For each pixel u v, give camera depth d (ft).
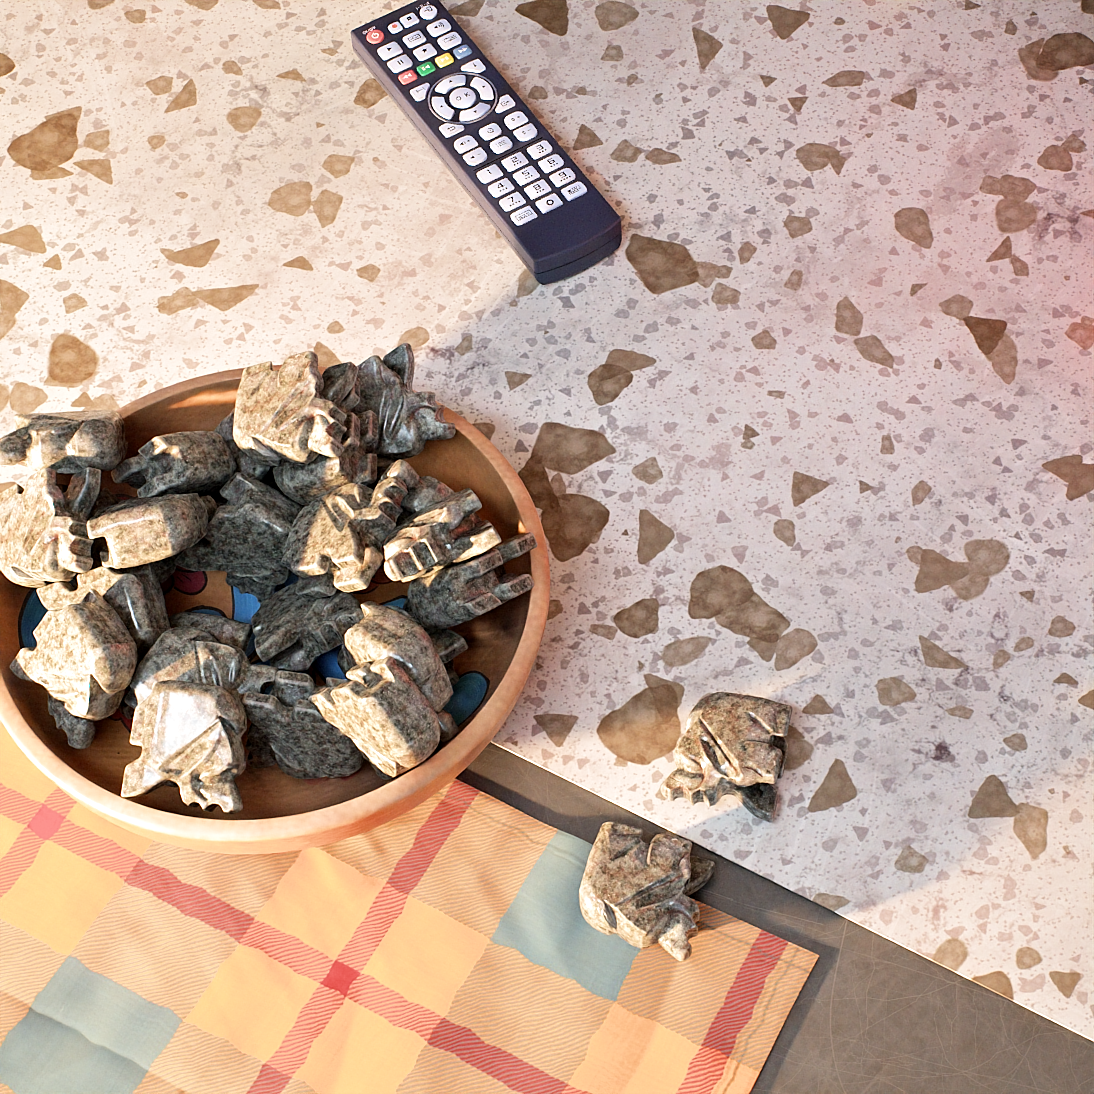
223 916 3.813
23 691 3.850
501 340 4.361
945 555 4.089
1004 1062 3.643
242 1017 3.727
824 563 4.092
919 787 3.872
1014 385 4.260
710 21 4.728
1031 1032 3.664
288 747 3.772
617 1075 3.654
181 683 3.695
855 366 4.296
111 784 3.790
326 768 3.783
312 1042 3.701
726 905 3.789
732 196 4.506
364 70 4.705
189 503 3.823
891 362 4.297
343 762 3.768
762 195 4.503
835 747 3.915
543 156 4.481
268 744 3.781
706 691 3.977
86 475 3.862
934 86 4.617
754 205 4.492
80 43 4.771
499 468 3.965
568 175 4.450
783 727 3.845
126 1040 3.717
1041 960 3.716
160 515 3.781
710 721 3.859
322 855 3.859
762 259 4.427
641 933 3.699
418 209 4.524
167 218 4.539
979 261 4.402
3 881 3.862
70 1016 3.741
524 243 4.379
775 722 3.851
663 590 4.079
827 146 4.556
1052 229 4.431
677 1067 3.655
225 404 4.103
